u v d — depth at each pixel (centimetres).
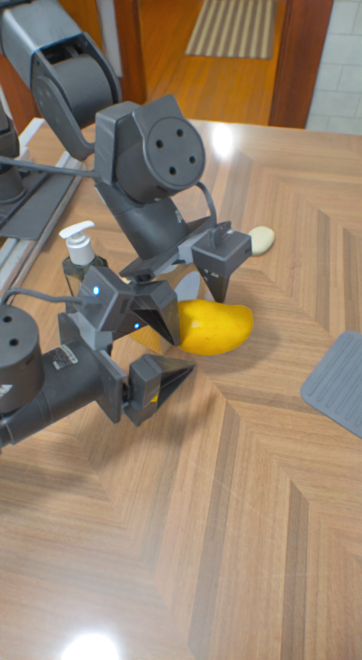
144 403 39.3
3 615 43.6
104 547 47.2
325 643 41.8
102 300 34.9
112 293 34.1
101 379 38.8
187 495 50.3
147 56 325.8
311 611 43.3
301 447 53.5
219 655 41.4
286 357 61.3
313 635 42.2
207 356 61.7
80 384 37.5
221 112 274.2
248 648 41.7
